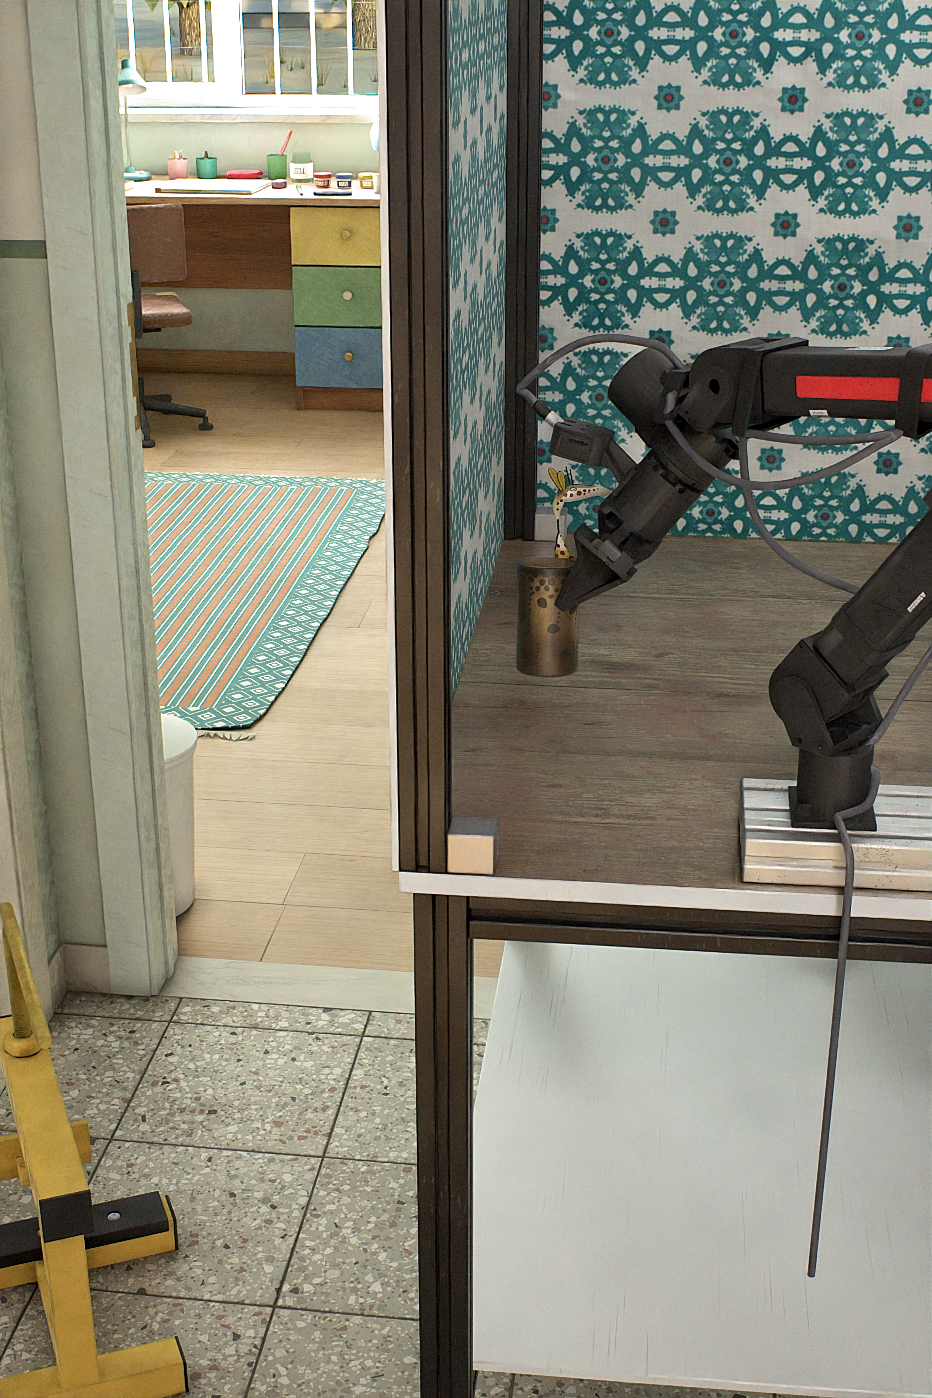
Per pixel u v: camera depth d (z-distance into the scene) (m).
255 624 4.374
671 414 1.485
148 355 6.913
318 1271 2.269
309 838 3.360
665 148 2.185
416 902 1.549
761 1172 2.075
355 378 6.278
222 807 3.479
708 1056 2.291
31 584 2.617
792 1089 2.225
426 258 1.329
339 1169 2.459
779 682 1.488
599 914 1.534
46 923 2.779
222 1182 2.433
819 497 2.329
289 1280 2.254
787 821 1.524
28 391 2.505
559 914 1.550
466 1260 1.691
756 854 1.498
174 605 4.499
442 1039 1.612
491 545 2.201
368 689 4.020
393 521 1.410
